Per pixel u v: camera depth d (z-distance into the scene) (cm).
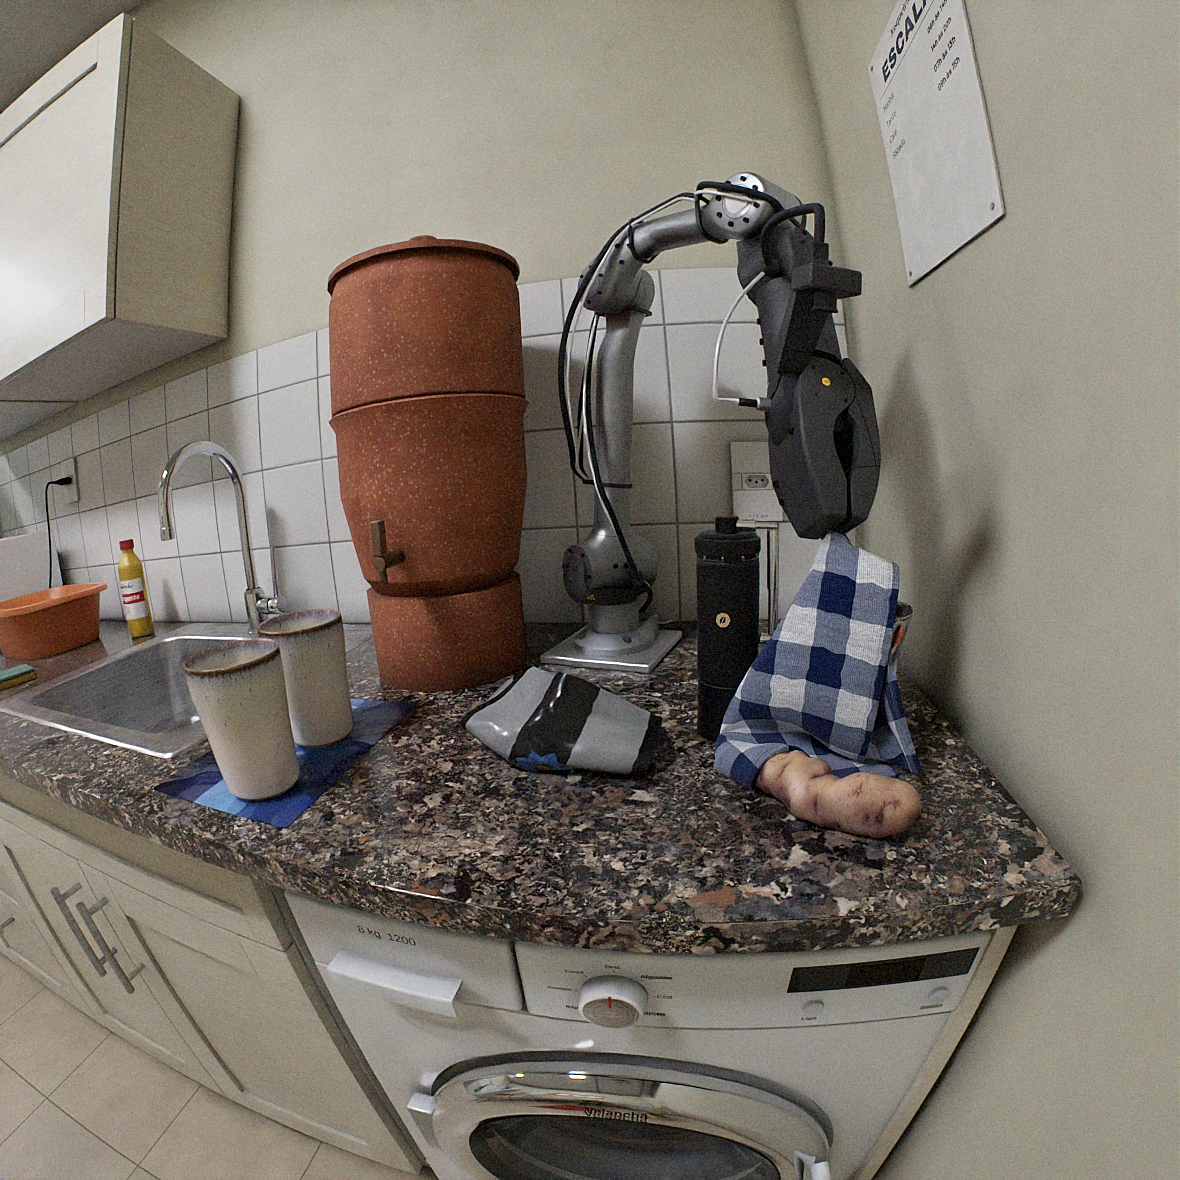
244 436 93.8
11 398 82.2
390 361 53.7
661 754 47.0
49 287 64.1
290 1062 52.6
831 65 51.4
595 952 34.9
